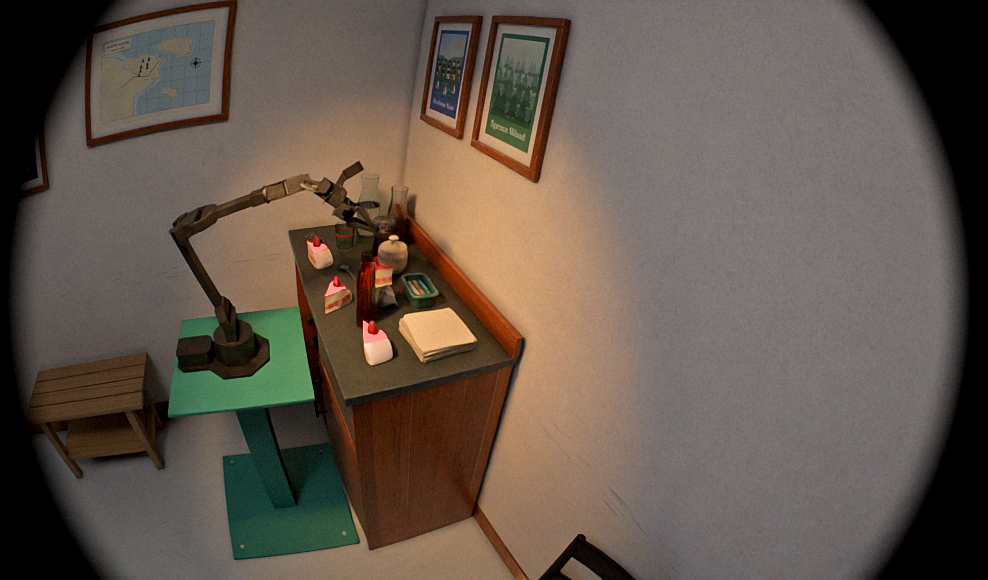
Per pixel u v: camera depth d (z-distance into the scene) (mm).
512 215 1136
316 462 1745
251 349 1092
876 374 408
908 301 357
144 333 1458
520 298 1164
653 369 801
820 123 433
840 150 416
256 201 905
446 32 1257
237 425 1806
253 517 1421
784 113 481
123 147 1058
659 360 785
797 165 485
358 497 1289
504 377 1225
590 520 1023
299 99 1367
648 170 737
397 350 1126
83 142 934
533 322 1129
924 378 333
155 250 1334
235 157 1352
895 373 379
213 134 1255
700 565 707
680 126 654
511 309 1209
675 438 765
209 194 1365
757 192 557
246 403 981
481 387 1198
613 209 832
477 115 1159
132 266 1298
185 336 1123
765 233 558
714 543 678
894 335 380
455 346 1137
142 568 1012
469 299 1335
